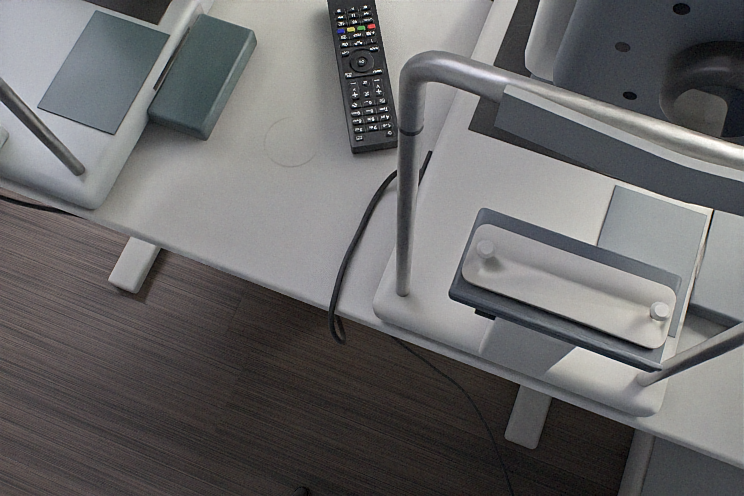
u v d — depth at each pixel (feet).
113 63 2.443
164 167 2.482
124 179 2.470
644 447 4.257
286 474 4.471
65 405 4.629
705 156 0.880
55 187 2.321
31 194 2.469
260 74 2.594
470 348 2.150
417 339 2.279
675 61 1.199
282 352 4.717
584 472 4.446
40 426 4.589
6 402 4.642
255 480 4.463
